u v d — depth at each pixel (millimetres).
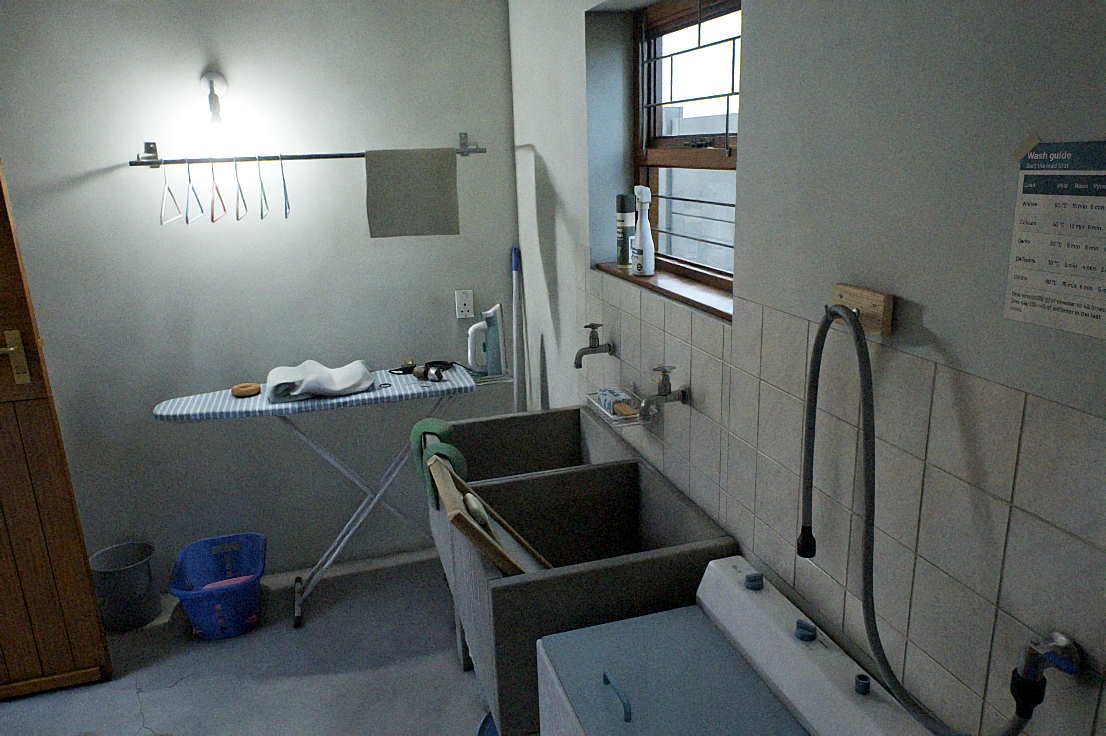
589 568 1642
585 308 2575
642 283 2146
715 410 1772
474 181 3205
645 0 2139
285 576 3361
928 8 1052
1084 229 872
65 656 2665
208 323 3051
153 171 2864
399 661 2775
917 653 1215
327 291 3149
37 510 2522
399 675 2701
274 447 3247
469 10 3034
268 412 2756
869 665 1334
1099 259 860
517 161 3202
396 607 3104
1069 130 877
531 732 1701
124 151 2822
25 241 2805
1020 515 1000
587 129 2374
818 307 1360
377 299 3214
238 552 3233
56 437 2483
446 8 3009
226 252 3005
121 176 2839
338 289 3159
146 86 2791
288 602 3165
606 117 2381
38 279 2847
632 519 2227
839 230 1282
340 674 2717
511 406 3503
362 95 3002
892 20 1117
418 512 3504
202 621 2886
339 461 3068
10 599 2567
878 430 1244
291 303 3121
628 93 2382
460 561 1981
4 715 2574
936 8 1039
